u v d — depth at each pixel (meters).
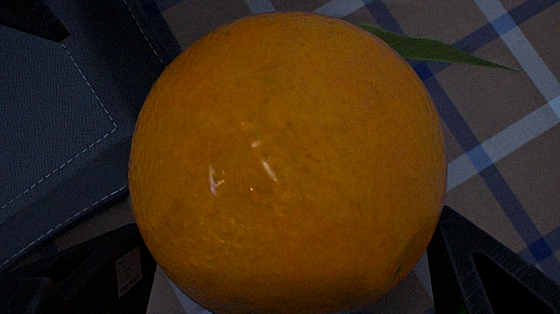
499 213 0.212
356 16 0.231
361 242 0.087
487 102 0.221
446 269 0.110
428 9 0.230
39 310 0.078
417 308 0.206
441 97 0.222
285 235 0.084
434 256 0.121
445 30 0.228
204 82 0.091
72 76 0.227
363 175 0.084
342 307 0.096
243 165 0.083
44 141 0.222
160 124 0.093
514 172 0.215
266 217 0.083
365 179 0.085
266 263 0.086
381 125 0.087
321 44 0.092
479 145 0.217
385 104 0.089
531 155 0.216
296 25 0.096
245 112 0.085
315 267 0.087
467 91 0.222
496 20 0.228
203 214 0.086
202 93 0.090
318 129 0.083
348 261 0.088
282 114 0.084
